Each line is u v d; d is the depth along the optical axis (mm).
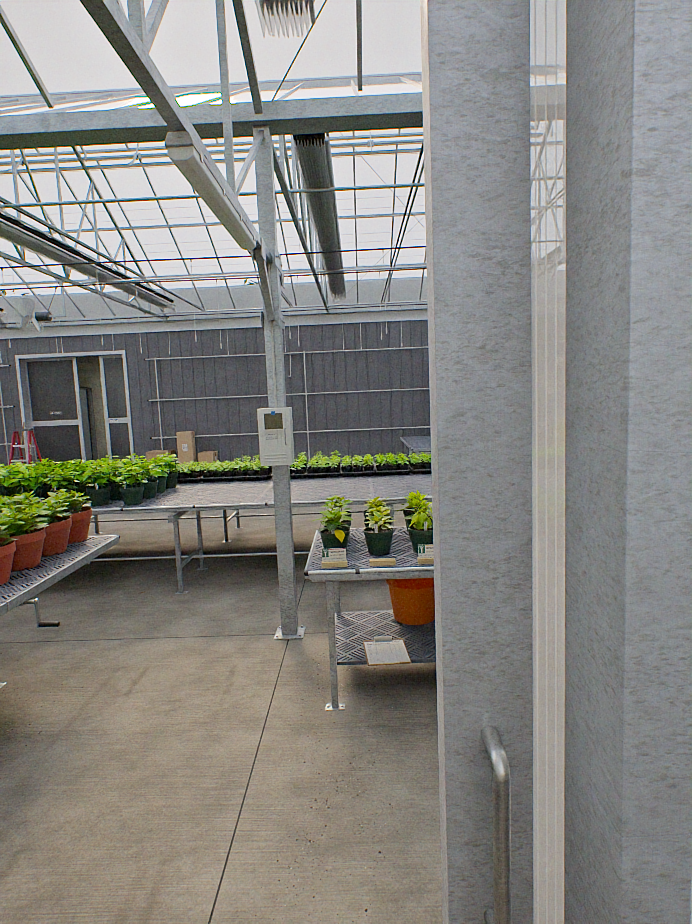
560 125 471
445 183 457
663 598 355
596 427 387
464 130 452
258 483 6157
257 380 12629
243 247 3040
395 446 12735
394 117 3704
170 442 12830
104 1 1280
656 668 360
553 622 520
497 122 451
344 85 7795
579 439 417
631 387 340
